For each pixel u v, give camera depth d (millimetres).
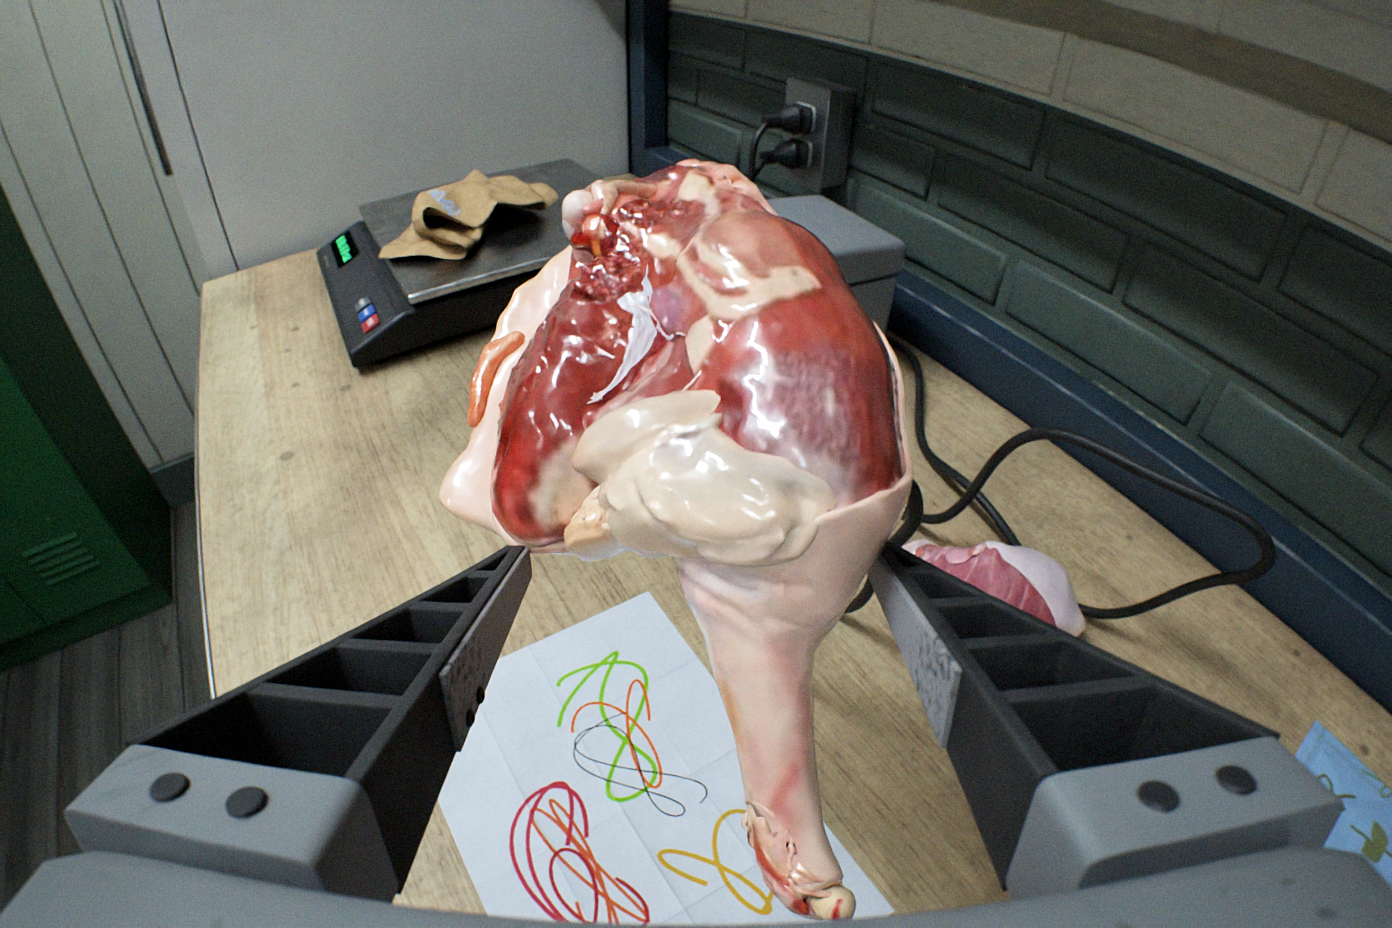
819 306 117
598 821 321
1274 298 389
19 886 886
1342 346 356
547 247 662
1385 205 300
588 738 356
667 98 969
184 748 70
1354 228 324
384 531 467
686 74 898
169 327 1427
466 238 649
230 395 590
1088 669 87
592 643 404
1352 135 302
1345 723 337
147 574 1345
